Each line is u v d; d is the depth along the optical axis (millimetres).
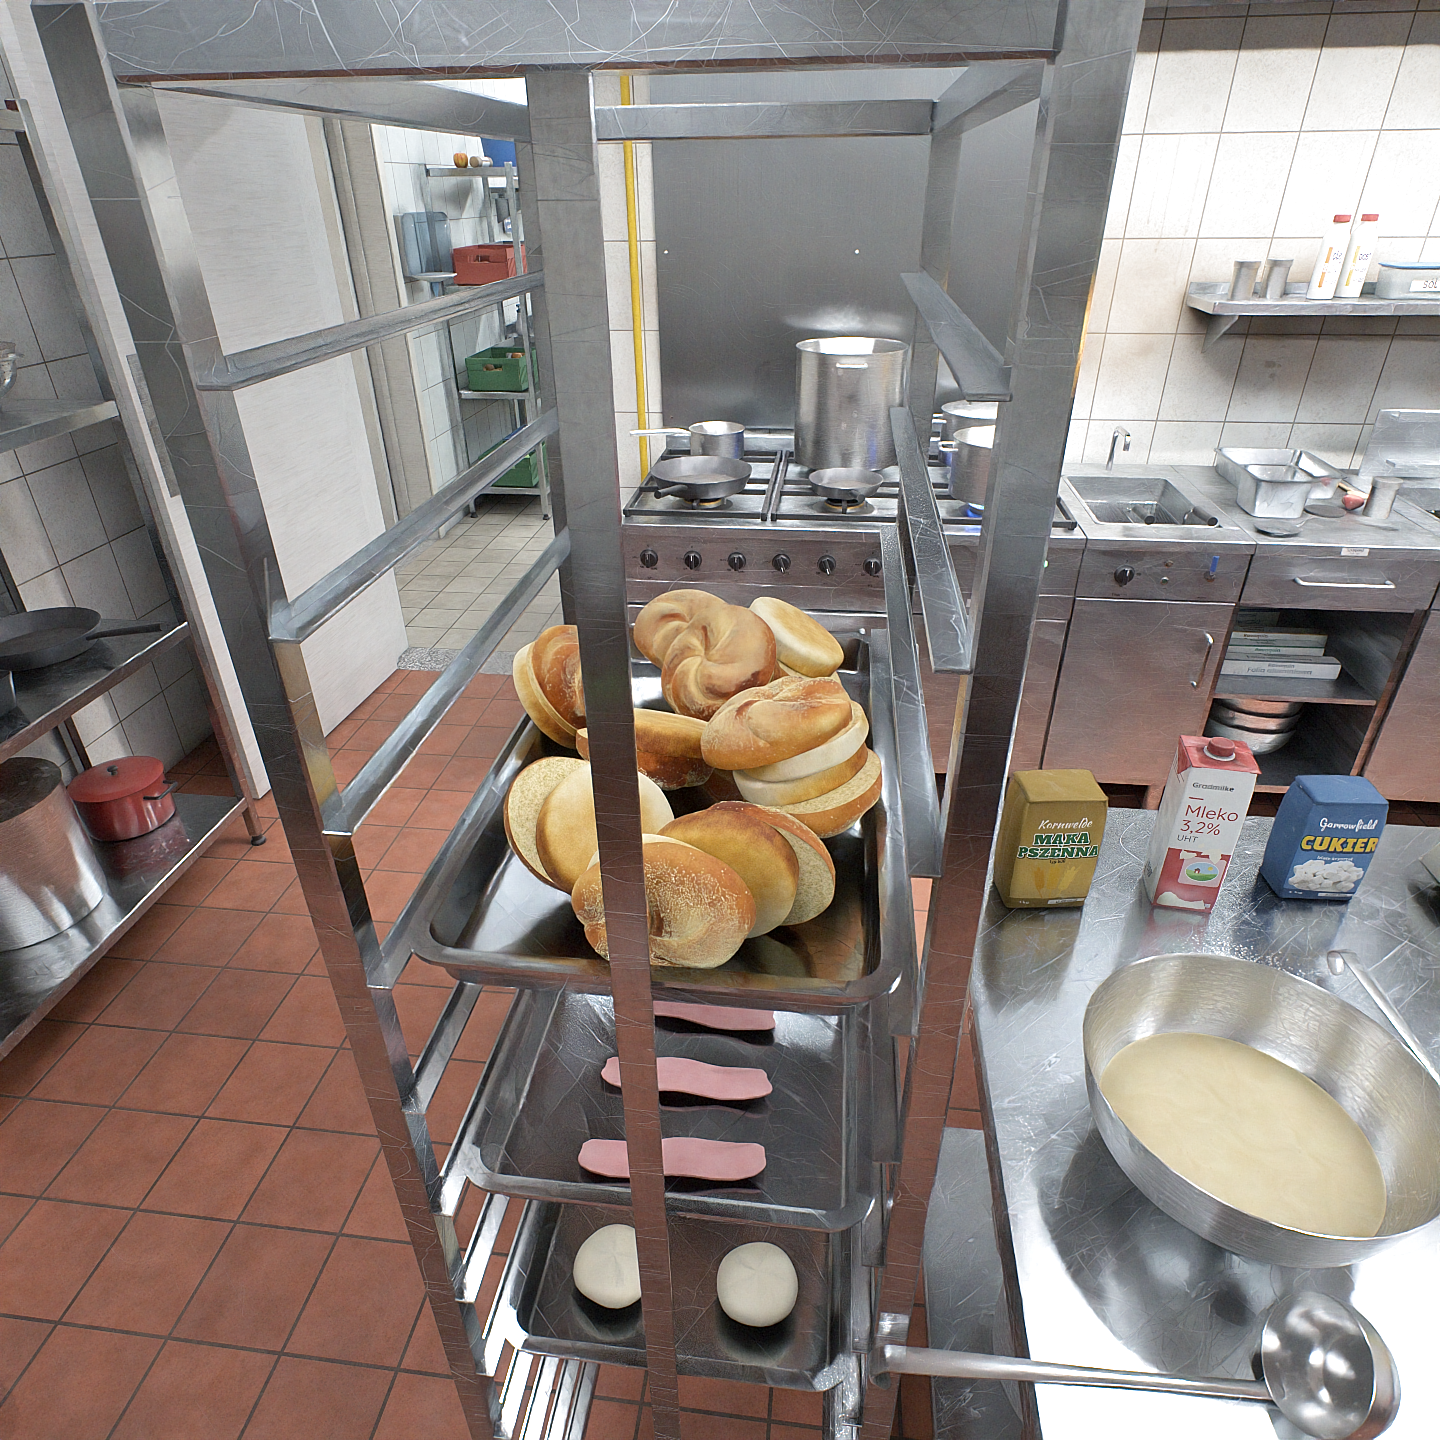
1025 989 1006
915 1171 595
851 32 303
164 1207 1726
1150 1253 757
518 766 777
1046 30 297
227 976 2233
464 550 4850
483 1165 719
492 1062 807
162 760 2997
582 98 322
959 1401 1263
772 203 2674
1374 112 2412
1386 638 2420
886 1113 624
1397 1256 753
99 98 340
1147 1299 726
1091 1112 872
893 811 716
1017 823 1060
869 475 2527
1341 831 1068
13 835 1982
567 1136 783
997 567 388
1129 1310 719
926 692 2564
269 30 323
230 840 2701
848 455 2621
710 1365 809
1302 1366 679
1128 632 2405
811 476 2506
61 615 2282
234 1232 1684
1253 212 2554
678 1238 946
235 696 2722
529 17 312
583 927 663
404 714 3340
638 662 1030
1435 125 2410
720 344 2885
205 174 2442
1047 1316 716
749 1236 947
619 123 789
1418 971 1023
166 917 2417
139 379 2280
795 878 602
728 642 843
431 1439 1402
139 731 2889
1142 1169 727
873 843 699
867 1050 810
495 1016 2117
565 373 370
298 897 2480
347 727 3263
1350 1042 829
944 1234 1464
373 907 2443
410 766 3038
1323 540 2248
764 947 644
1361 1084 819
